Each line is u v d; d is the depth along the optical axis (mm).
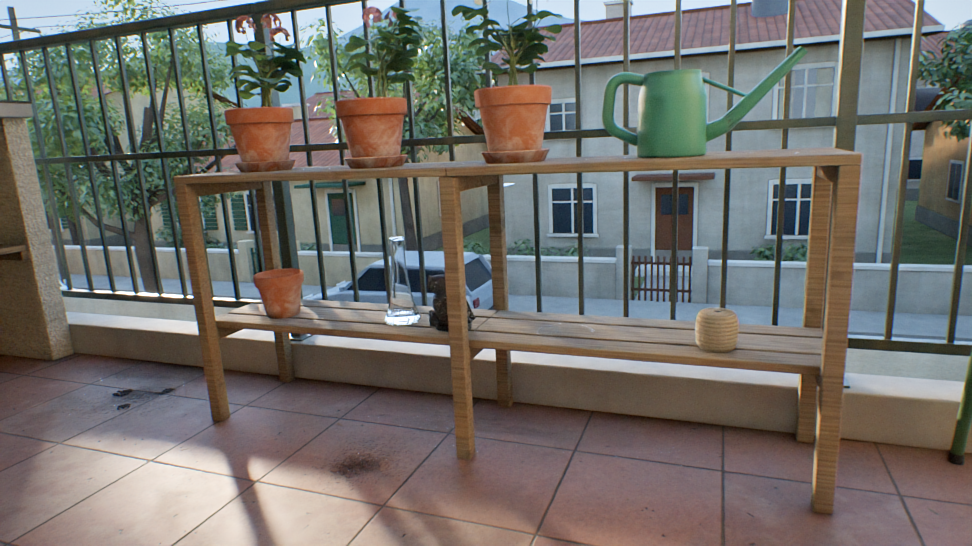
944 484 1133
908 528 1017
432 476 1248
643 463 1257
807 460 1237
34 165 2009
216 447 1417
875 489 1129
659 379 1425
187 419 1574
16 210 1985
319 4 1575
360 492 1203
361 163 1316
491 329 1339
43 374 1960
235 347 1880
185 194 1424
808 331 1224
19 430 1559
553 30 1312
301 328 1430
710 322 1123
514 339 1265
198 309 1489
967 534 995
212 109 1787
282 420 1540
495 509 1126
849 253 963
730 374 1409
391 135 1321
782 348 1138
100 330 2086
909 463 1208
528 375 1544
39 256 2033
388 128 1311
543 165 1106
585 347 1196
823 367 1015
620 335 1256
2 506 1217
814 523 1042
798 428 1302
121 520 1150
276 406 1626
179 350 1970
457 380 1271
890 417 1268
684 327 1287
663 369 1458
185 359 1970
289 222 1773
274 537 1077
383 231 1665
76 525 1141
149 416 1604
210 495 1219
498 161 1211
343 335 1391
